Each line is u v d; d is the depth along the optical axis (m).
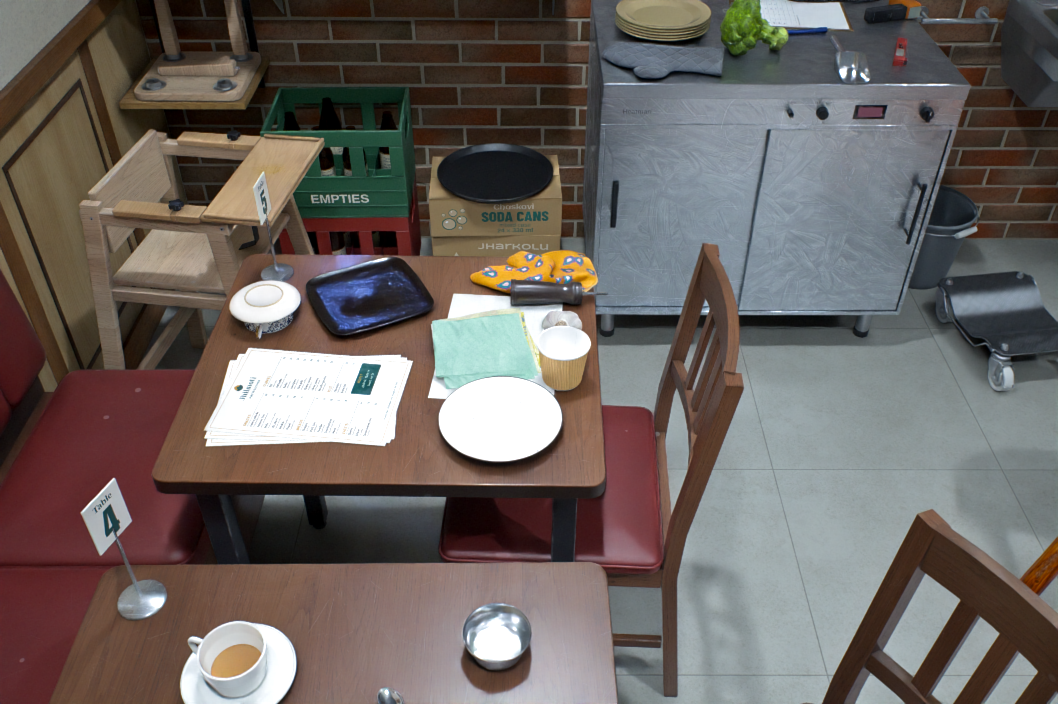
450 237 2.973
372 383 1.634
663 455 1.967
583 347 1.624
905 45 2.486
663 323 2.989
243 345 1.715
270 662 1.211
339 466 1.487
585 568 1.339
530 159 3.060
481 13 2.854
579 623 1.270
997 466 2.523
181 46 2.917
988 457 2.548
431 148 3.137
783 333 2.953
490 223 2.932
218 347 1.710
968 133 3.104
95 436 1.957
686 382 1.834
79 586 1.667
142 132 2.872
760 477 2.489
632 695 2.010
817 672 2.053
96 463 1.901
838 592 2.213
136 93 2.677
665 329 2.966
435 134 3.104
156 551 1.732
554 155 3.089
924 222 2.597
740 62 2.442
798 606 2.183
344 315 1.767
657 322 2.993
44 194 2.294
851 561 2.281
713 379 1.657
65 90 2.396
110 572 1.330
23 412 2.091
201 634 1.255
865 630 1.384
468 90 3.008
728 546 2.314
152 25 2.875
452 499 1.826
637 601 2.191
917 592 2.214
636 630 2.132
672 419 2.655
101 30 2.597
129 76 2.778
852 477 2.490
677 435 2.607
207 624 1.266
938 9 2.848
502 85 3.001
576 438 1.537
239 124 3.080
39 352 2.048
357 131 2.726
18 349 1.973
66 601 1.639
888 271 2.704
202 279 2.233
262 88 3.003
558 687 1.198
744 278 2.720
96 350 2.571
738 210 2.598
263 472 1.477
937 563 1.255
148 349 2.880
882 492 2.451
